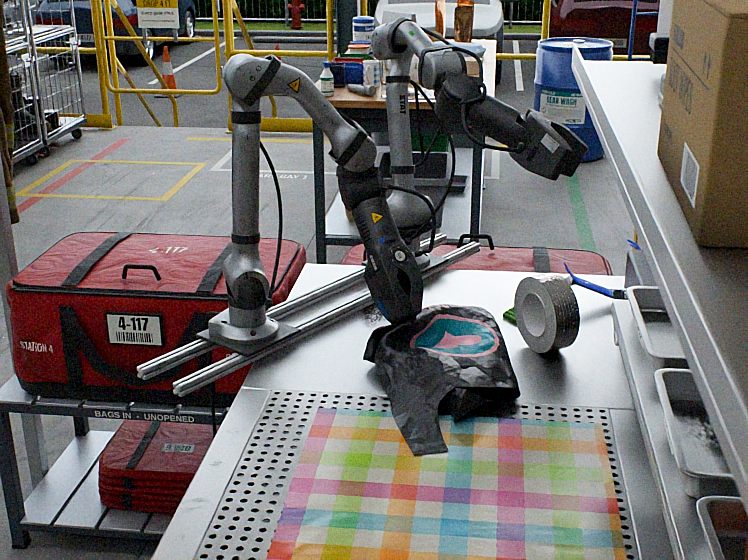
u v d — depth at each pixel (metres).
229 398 2.393
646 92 1.116
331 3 6.765
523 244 4.880
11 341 2.647
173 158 6.497
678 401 1.152
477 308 1.747
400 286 1.606
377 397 1.559
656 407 1.147
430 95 4.043
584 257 2.526
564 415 1.536
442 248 2.589
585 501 1.289
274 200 5.599
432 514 1.264
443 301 1.921
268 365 1.665
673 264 0.549
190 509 1.278
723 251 0.624
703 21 0.654
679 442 1.006
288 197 5.653
